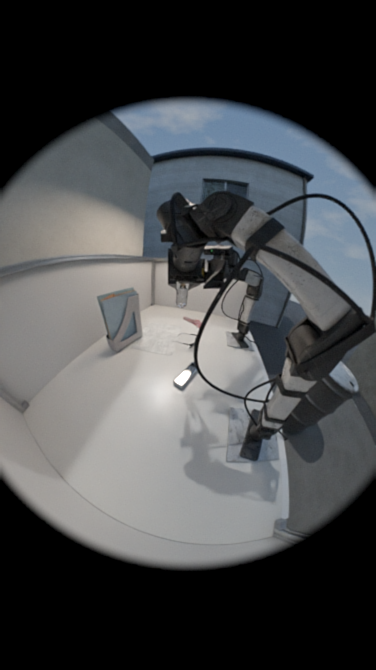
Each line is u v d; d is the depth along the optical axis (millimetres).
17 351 154
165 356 625
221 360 637
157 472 178
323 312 82
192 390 458
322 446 419
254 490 115
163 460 214
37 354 252
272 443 235
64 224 249
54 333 341
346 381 381
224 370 572
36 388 226
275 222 73
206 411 378
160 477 166
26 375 186
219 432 305
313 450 440
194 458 227
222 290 132
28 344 207
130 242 844
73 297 417
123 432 265
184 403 402
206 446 262
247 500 92
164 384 470
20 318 163
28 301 187
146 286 1131
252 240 91
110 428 262
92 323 591
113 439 234
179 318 1074
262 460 192
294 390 140
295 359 126
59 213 183
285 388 152
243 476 163
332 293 68
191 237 138
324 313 81
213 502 104
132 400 378
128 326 636
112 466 159
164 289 1244
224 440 278
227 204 81
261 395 434
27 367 196
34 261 153
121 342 596
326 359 81
